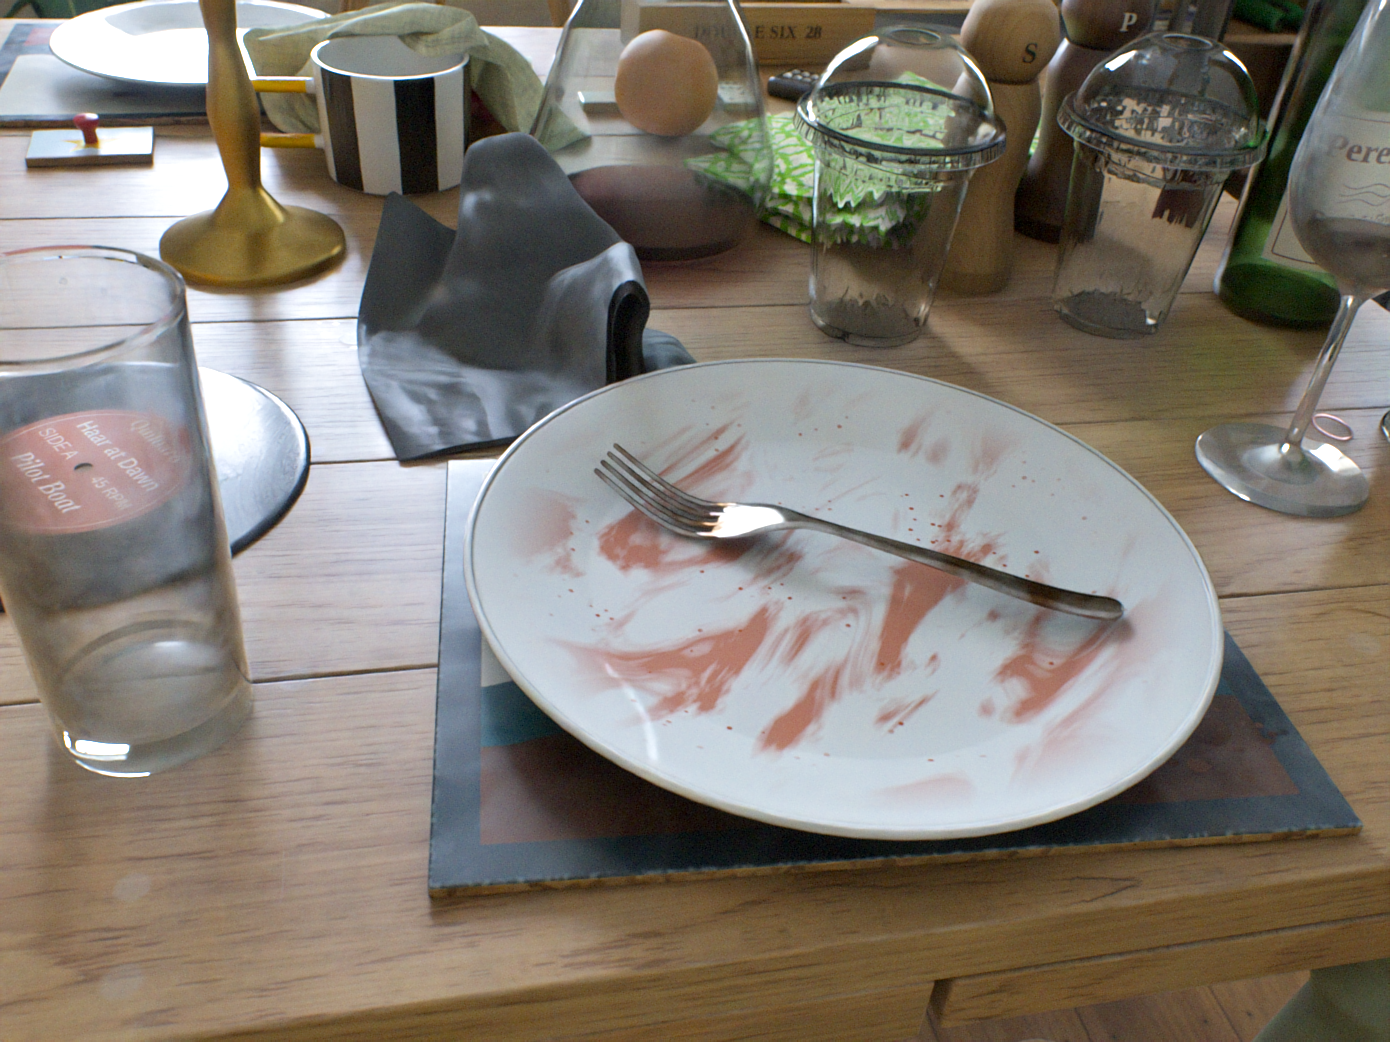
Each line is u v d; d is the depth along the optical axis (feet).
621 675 1.330
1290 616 1.579
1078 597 1.467
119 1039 1.017
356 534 1.570
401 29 2.433
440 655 1.383
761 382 1.792
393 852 1.186
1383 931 1.346
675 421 1.720
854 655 1.404
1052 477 1.669
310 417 1.777
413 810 1.228
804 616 1.452
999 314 2.209
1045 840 1.238
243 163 2.075
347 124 2.338
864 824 1.137
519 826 1.202
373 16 2.431
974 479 1.697
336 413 1.790
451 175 2.455
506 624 1.325
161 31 3.008
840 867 1.204
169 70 2.803
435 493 1.653
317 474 1.667
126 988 1.054
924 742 1.301
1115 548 1.556
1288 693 1.464
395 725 1.316
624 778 1.260
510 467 1.552
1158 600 1.465
